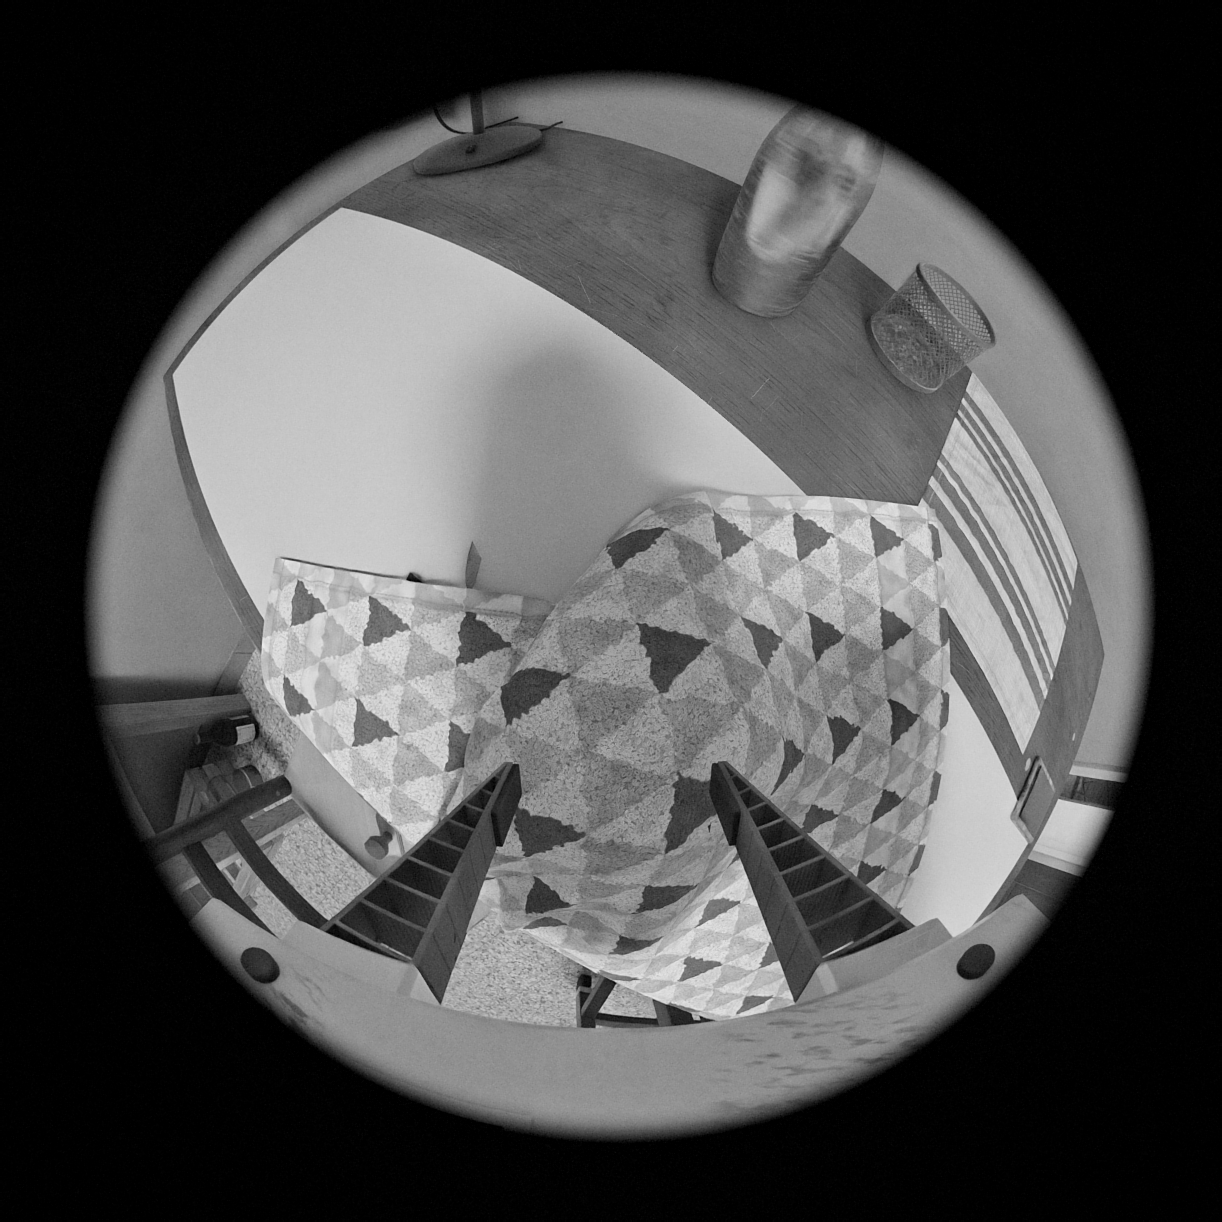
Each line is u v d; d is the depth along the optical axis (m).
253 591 0.215
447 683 0.219
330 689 0.212
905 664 0.242
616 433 0.242
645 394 0.246
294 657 0.211
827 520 0.245
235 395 0.222
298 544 0.221
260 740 0.894
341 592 0.218
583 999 0.788
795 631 0.226
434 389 0.236
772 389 0.256
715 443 0.247
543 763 0.155
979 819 0.245
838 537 0.245
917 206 0.171
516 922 0.185
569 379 0.243
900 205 0.186
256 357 0.226
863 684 0.235
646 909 0.169
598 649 0.170
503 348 0.242
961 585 0.257
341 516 0.225
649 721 0.153
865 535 0.247
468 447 0.235
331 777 0.496
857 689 0.233
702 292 0.260
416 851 0.086
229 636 0.777
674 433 0.245
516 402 0.239
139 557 0.358
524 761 0.158
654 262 0.260
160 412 0.263
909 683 0.240
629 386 0.246
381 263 0.242
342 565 0.223
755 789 0.120
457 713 0.219
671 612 0.180
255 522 0.219
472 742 0.171
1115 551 0.220
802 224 0.157
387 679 0.217
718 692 0.164
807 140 0.091
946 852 0.240
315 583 0.217
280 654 0.211
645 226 0.264
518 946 0.911
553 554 0.234
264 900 0.821
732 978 0.215
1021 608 0.264
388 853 0.476
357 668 0.215
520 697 0.165
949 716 0.248
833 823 0.229
